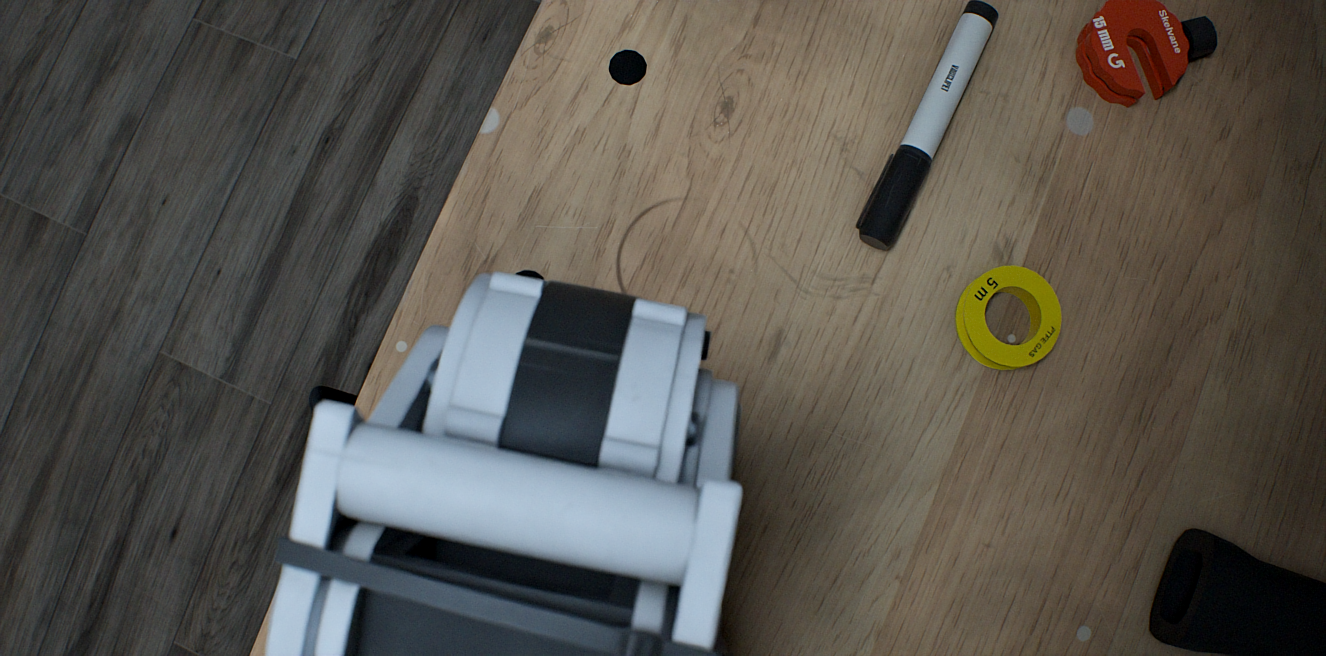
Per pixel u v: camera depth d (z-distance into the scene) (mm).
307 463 196
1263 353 527
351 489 196
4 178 1395
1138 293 530
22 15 1425
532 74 542
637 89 541
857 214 534
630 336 253
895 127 540
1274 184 538
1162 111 542
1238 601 459
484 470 197
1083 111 542
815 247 532
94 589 1329
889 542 515
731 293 529
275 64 1415
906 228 533
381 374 523
